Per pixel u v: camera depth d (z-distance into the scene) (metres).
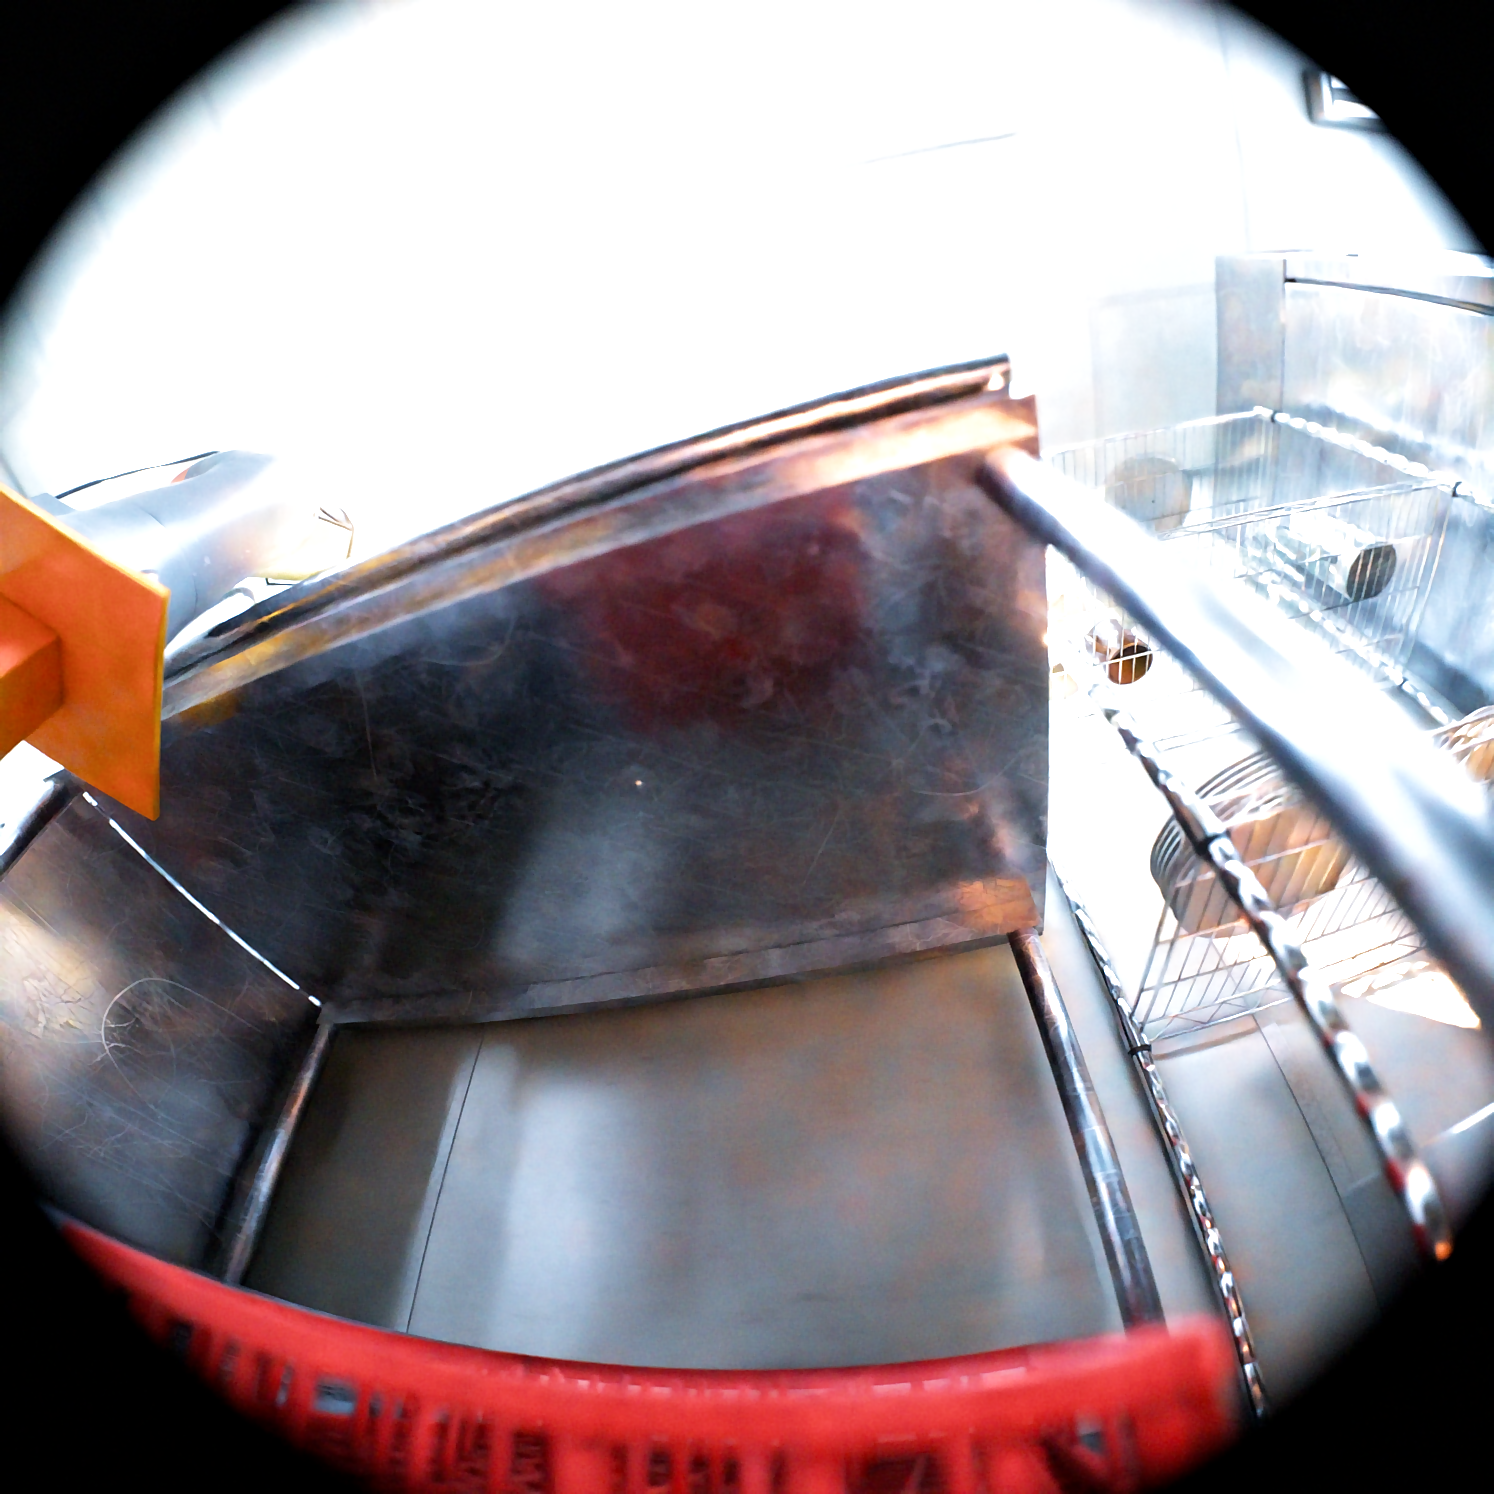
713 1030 0.910
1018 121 1.294
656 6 1.158
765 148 1.380
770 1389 0.127
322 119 1.244
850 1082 0.790
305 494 0.701
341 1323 0.305
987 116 1.272
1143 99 1.254
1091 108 1.292
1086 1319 0.490
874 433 0.463
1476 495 0.676
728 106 1.341
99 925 0.673
